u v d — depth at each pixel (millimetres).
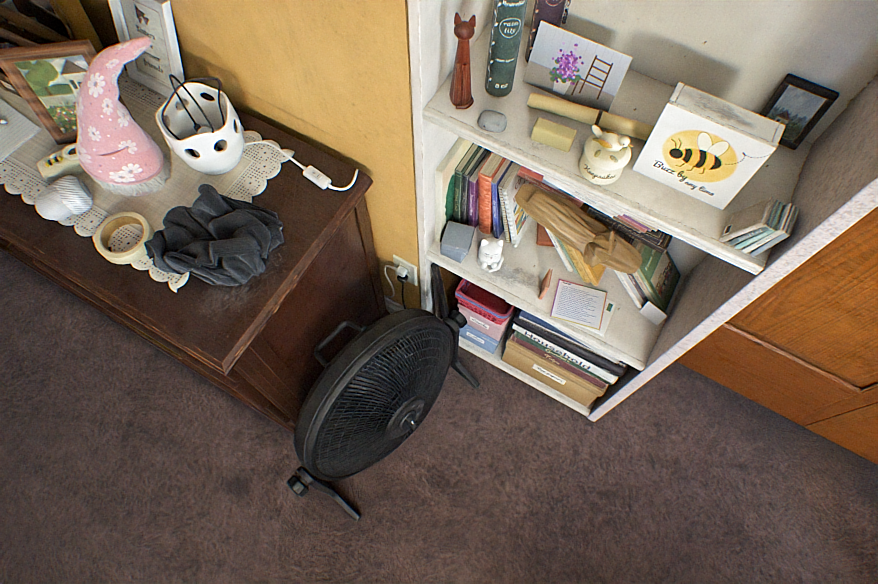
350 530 1580
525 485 1632
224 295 1018
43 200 1029
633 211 841
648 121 904
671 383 1757
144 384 1744
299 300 1169
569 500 1617
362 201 1202
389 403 1398
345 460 1318
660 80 941
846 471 1654
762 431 1700
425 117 919
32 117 1176
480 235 1381
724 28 816
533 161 871
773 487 1635
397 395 1412
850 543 1576
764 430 1701
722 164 770
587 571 1543
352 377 1206
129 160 1008
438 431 1693
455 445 1676
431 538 1574
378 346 1231
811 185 787
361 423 1260
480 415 1713
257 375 1149
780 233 746
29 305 1847
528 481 1637
